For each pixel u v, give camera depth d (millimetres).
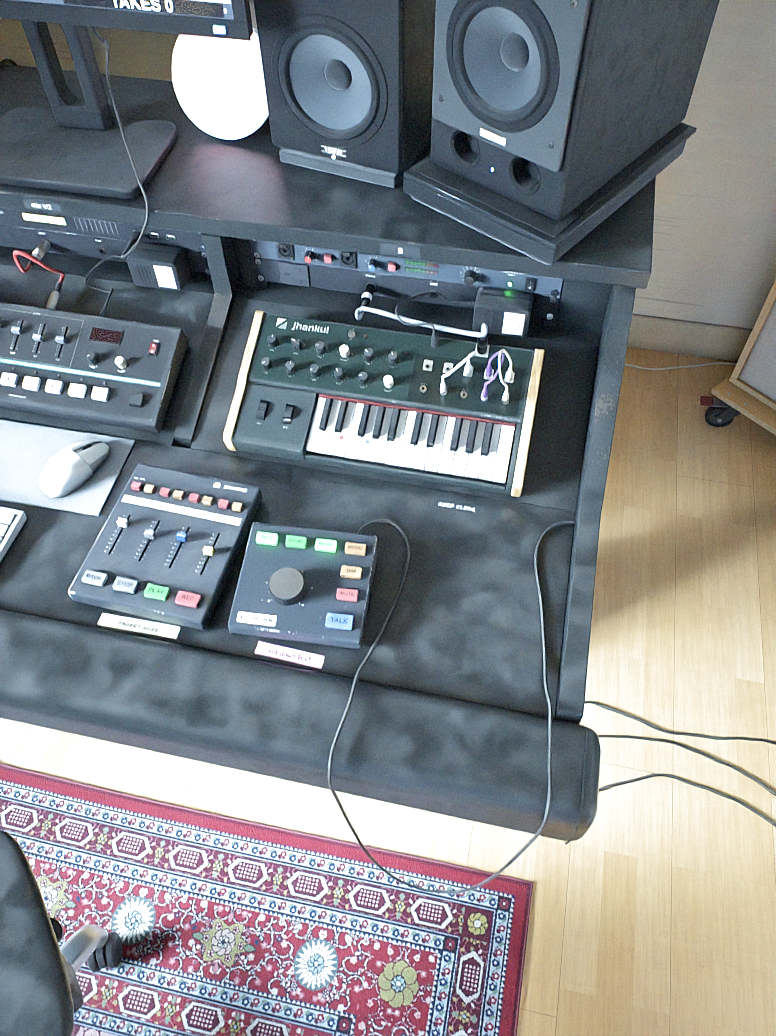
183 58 1260
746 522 2055
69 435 1253
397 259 1229
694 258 2158
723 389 2159
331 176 1253
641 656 1845
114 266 1372
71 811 1658
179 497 1142
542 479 1180
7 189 1244
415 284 1259
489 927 1523
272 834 1627
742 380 2152
